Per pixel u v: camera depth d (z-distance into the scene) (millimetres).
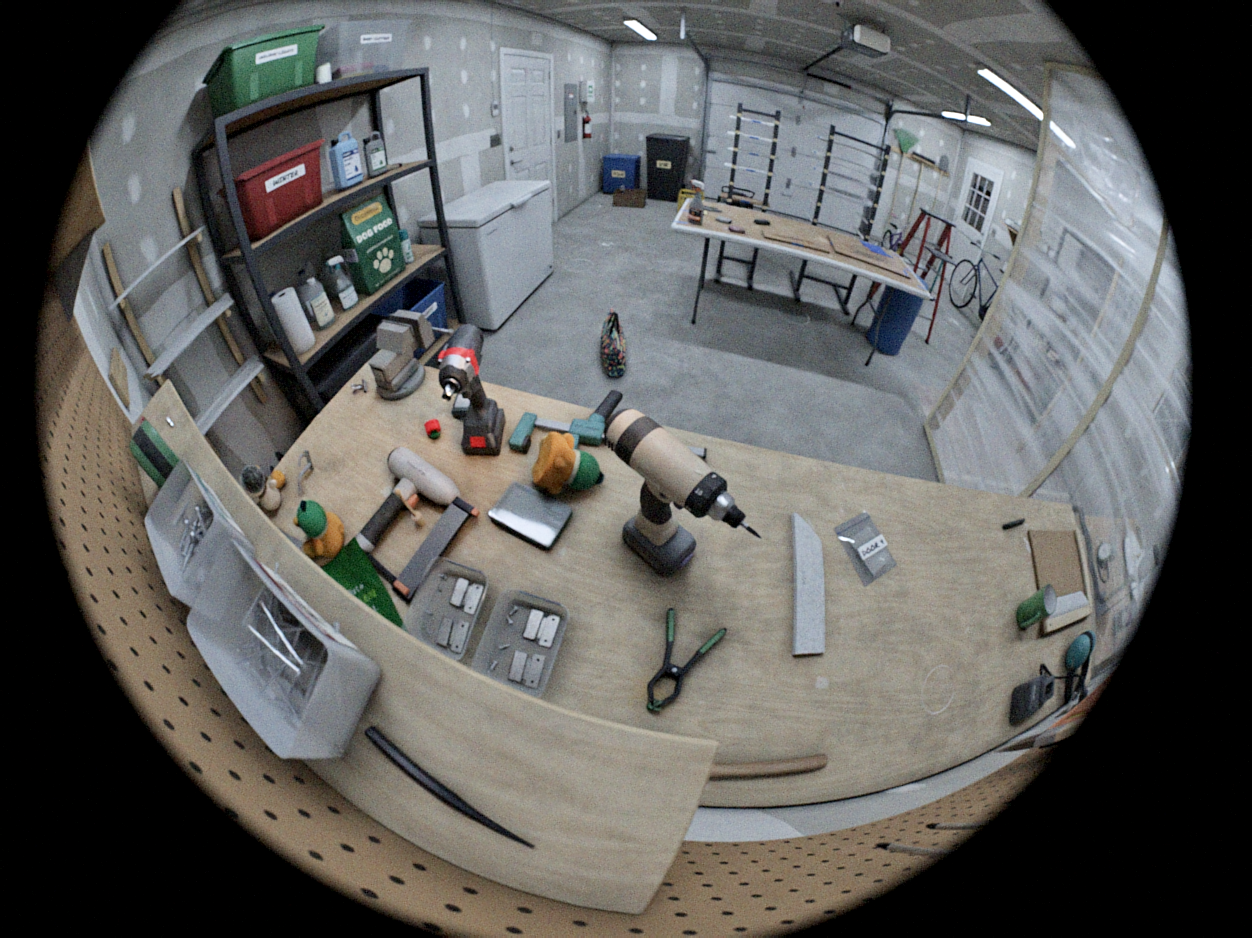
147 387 610
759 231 2212
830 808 185
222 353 1043
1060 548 381
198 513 138
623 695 407
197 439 220
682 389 2184
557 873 51
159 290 610
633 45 4028
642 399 2120
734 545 591
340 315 1483
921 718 272
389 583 506
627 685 419
